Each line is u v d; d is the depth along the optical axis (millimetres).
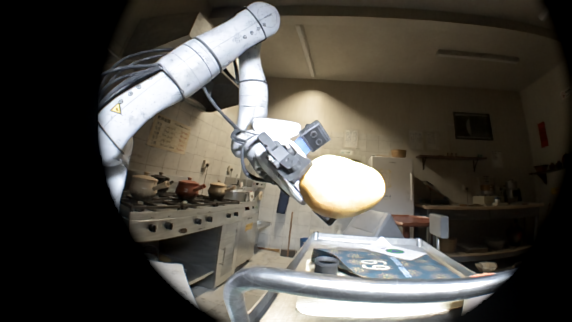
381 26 2272
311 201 214
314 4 2243
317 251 462
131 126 292
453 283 162
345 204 209
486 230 2856
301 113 3659
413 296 158
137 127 301
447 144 3348
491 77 3271
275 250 2835
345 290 163
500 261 2502
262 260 2426
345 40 2782
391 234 1443
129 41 1340
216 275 1551
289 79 3907
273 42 2930
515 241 2424
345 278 173
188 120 2123
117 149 273
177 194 1421
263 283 167
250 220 2322
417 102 3625
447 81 3553
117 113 277
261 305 279
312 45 2936
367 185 218
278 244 2960
